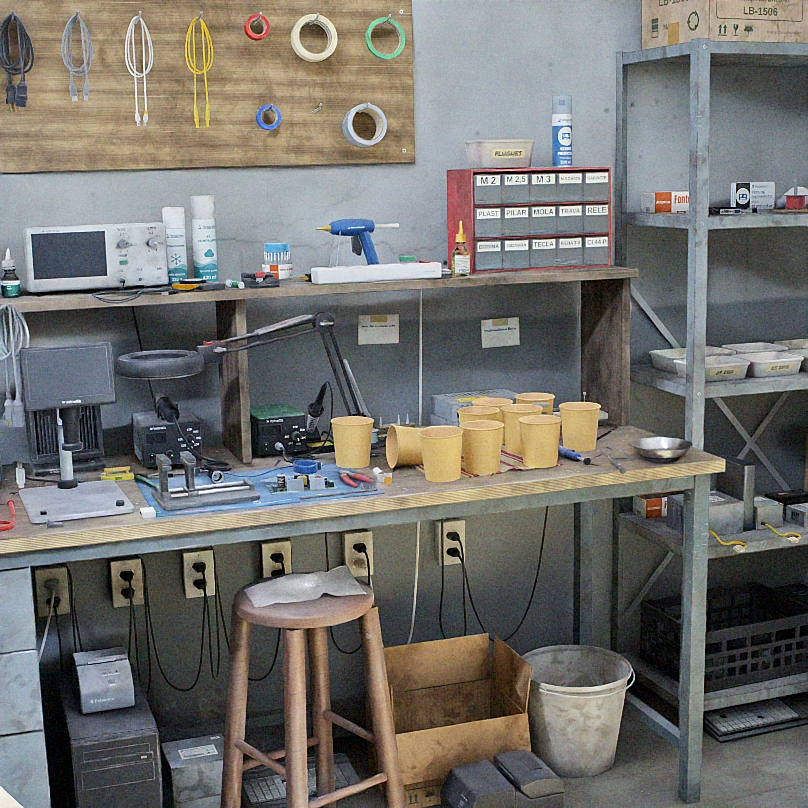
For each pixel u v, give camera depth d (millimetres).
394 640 3500
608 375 3338
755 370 3335
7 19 2855
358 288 2976
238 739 2852
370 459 2990
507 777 3046
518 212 3167
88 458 2950
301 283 3001
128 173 3059
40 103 2950
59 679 2974
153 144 3052
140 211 3083
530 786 2929
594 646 3719
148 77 3022
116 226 2864
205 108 3079
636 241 3545
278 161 3160
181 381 3186
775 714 3500
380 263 3308
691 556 2974
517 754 3063
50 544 2435
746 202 3537
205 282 2940
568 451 2947
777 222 3215
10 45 2907
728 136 3588
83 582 3187
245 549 3314
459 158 3332
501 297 3437
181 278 3006
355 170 3245
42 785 2559
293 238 3221
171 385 3179
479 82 3316
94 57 2973
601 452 3010
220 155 3110
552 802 2955
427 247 3344
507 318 3448
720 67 3544
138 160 3047
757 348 3645
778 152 3651
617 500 3624
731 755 3331
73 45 2953
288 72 3131
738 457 3760
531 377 3506
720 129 3576
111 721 2741
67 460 2716
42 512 2508
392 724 2822
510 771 2981
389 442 2940
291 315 3252
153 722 2733
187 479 2627
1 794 1169
